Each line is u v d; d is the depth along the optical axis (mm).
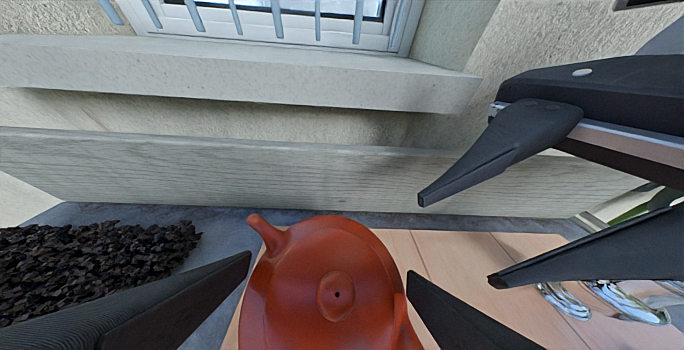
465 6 182
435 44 235
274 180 201
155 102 208
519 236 230
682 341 148
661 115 59
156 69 146
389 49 311
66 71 147
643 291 120
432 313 61
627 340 146
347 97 164
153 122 228
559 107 76
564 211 253
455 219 252
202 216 229
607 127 69
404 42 305
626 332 151
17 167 185
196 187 211
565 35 160
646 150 63
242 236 209
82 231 171
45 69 146
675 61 61
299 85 155
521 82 92
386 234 219
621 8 61
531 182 203
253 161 178
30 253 144
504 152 77
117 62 142
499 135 82
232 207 247
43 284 136
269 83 154
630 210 356
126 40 214
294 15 291
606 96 68
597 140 73
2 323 111
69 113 219
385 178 198
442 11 223
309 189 214
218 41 304
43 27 204
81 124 231
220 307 150
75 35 222
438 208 248
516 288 175
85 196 226
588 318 155
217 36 297
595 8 146
